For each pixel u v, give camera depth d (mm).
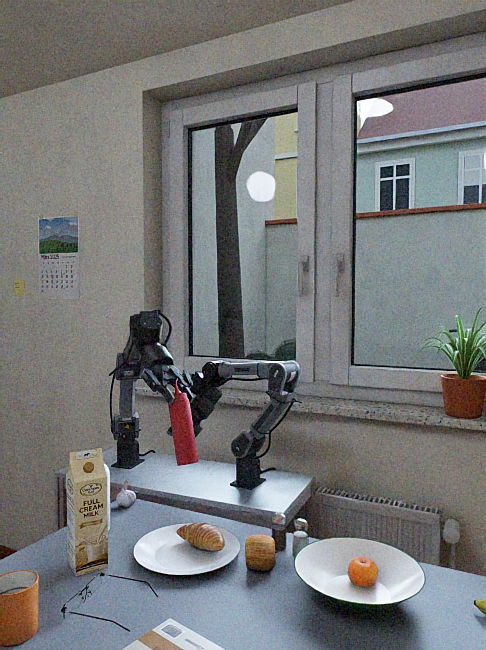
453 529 1464
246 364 1542
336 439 1773
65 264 2328
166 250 2224
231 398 1914
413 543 1574
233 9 1800
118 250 2182
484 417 1578
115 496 1600
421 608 978
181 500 1501
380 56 1771
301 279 1864
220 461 1995
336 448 1775
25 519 2534
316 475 1814
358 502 1644
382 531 1619
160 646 862
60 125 2304
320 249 1903
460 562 1604
